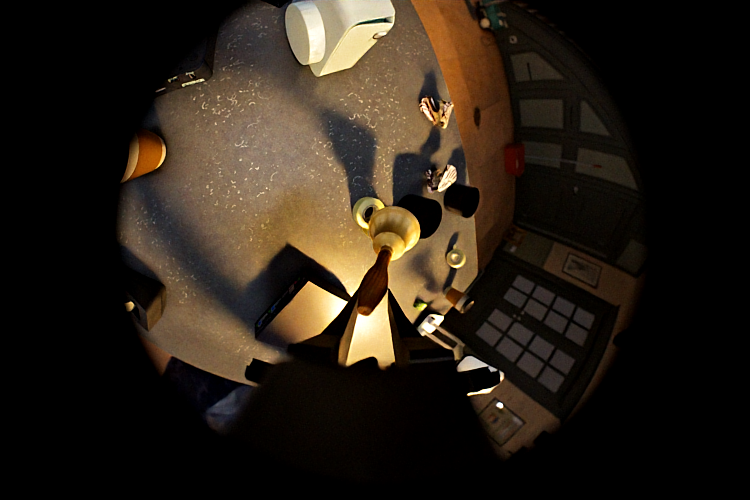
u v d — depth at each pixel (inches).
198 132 5.12
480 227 91.00
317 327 11.21
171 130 4.17
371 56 8.05
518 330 79.39
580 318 61.58
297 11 3.25
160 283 5.40
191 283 6.82
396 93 9.93
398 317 4.86
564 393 40.04
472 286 111.11
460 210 14.89
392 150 11.45
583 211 69.44
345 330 4.32
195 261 6.77
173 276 6.02
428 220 12.52
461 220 19.46
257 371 3.13
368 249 13.39
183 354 6.75
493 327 87.95
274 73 6.02
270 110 6.75
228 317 8.71
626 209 42.95
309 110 7.80
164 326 5.73
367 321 16.66
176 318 6.35
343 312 4.92
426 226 12.63
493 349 78.69
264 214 8.48
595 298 59.02
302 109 7.59
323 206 10.28
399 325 4.56
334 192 10.35
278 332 9.53
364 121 9.65
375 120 9.98
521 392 52.09
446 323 99.08
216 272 7.68
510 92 65.97
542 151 73.73
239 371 10.11
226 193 6.97
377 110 9.78
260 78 5.77
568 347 55.58
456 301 21.39
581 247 80.76
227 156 6.42
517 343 74.12
